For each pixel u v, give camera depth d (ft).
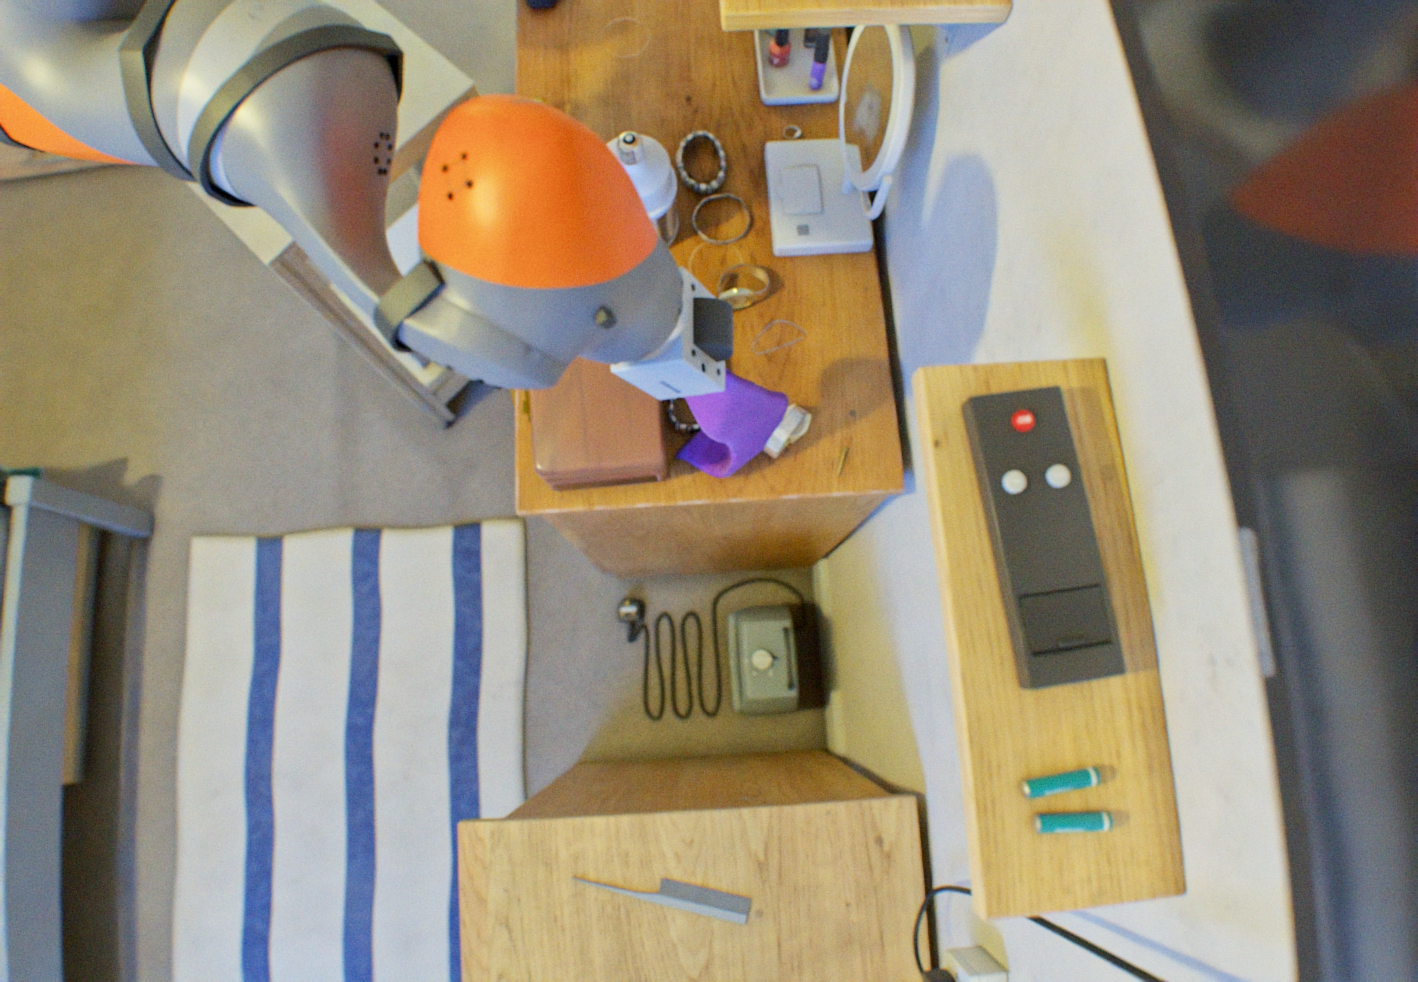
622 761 5.586
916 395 1.720
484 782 5.558
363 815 5.517
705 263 3.410
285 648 5.796
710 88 3.615
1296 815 0.824
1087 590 1.517
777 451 3.098
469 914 3.176
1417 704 0.660
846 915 3.162
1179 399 1.442
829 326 3.336
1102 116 1.629
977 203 2.384
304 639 5.811
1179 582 1.471
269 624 5.837
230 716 5.674
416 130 3.736
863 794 3.614
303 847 5.466
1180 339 1.426
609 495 3.177
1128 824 1.475
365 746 5.631
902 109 2.571
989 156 2.263
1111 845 1.467
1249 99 0.840
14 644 4.579
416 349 1.664
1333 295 0.747
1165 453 1.499
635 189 1.652
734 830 3.246
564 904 3.184
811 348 3.314
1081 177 1.745
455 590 5.879
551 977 3.116
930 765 3.239
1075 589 1.554
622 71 3.642
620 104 3.600
